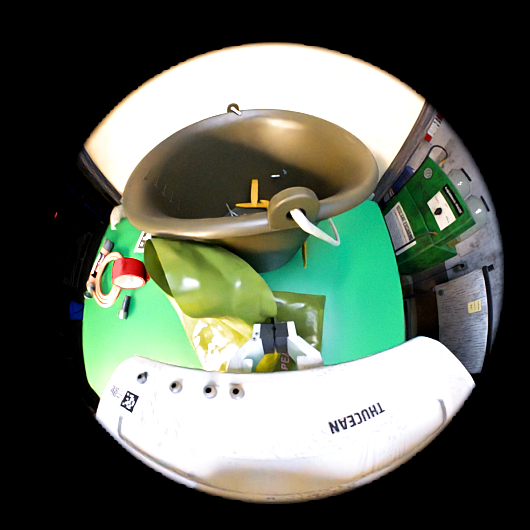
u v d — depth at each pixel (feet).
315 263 1.052
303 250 0.899
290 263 1.046
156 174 0.435
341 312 0.940
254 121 0.598
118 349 0.746
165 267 0.194
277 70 0.327
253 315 0.335
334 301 0.964
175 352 0.811
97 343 0.710
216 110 0.624
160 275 0.338
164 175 0.489
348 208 0.264
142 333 0.828
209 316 0.288
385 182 1.034
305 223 0.212
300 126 0.575
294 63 0.254
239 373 0.184
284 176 0.940
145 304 0.906
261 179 1.015
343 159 0.486
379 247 1.124
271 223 0.223
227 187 0.982
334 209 0.251
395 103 0.318
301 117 0.534
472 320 0.873
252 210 1.174
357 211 1.248
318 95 0.502
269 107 0.642
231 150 0.748
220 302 0.259
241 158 0.828
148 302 0.913
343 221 1.193
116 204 3.955
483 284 0.708
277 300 0.867
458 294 1.337
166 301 0.926
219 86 0.419
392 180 0.981
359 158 0.393
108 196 3.311
